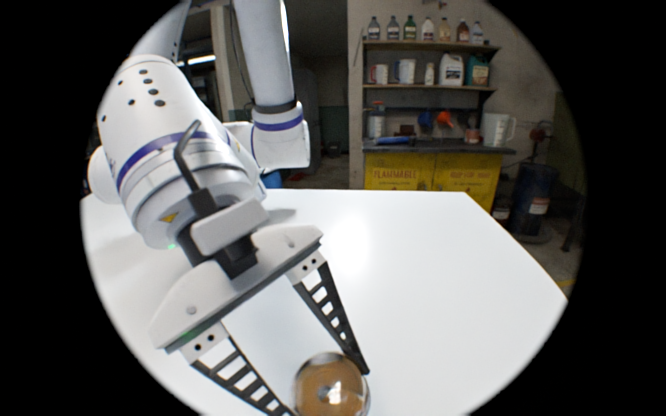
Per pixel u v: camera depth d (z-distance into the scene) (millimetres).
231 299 142
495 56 1772
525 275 408
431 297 381
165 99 155
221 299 139
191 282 136
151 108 146
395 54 1881
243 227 110
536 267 426
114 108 141
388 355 289
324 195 854
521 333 292
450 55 1678
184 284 133
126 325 313
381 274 443
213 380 121
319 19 2753
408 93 2005
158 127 142
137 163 132
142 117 141
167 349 122
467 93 1940
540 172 1739
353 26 1819
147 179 131
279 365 279
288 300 388
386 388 248
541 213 1864
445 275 431
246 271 153
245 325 338
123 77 148
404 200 787
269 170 1654
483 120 2018
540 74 1754
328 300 177
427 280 421
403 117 2097
